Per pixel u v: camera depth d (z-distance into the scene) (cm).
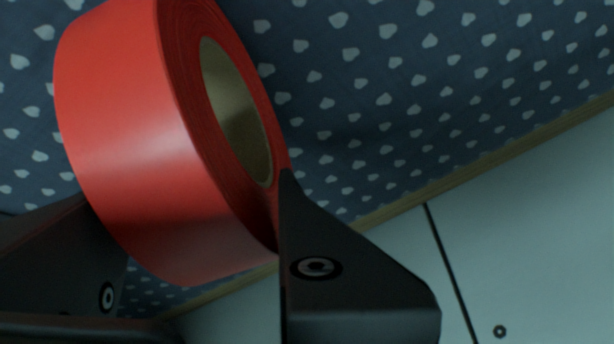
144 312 37.6
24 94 17.4
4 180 21.2
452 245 29.6
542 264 25.8
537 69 21.9
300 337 5.8
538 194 27.6
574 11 19.1
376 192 28.6
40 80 17.0
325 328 5.8
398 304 5.9
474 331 26.6
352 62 19.5
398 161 26.3
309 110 21.5
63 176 21.9
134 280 32.4
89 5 15.0
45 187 22.2
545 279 25.3
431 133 24.7
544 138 27.5
